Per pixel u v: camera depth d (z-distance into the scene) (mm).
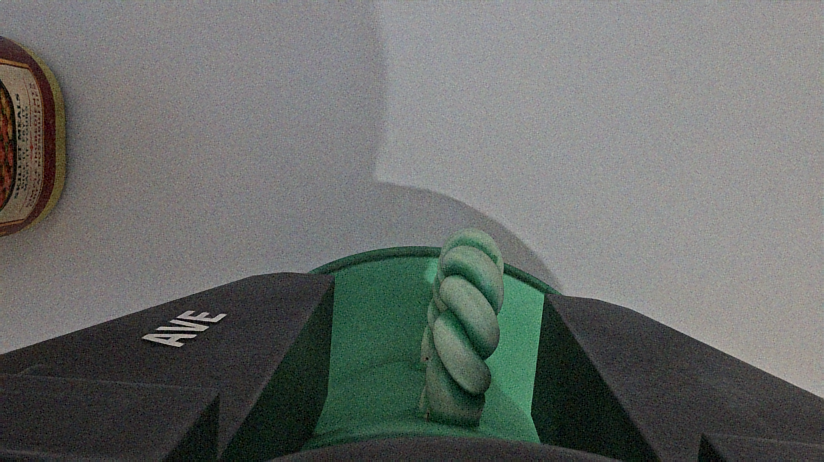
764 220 175
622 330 105
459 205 177
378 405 122
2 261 184
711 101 171
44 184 168
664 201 175
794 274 177
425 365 150
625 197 175
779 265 176
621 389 80
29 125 160
